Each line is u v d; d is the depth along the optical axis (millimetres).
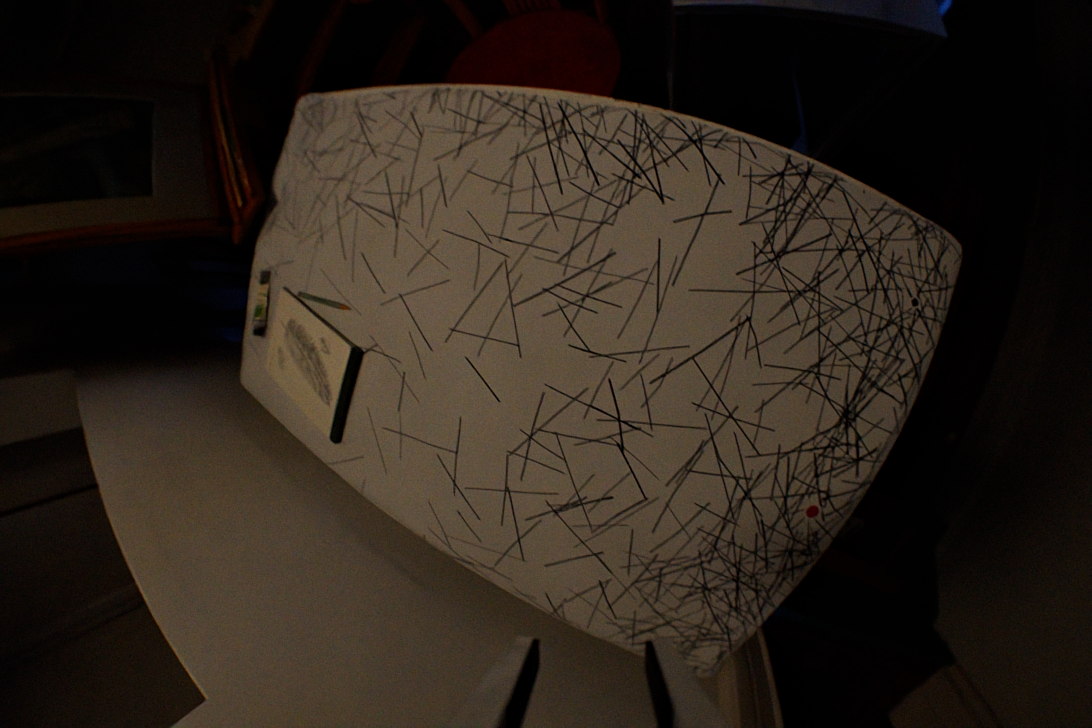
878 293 205
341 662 258
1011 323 542
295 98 733
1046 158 339
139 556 221
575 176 278
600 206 276
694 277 259
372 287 371
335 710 209
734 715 282
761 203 230
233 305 1025
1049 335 401
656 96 878
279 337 439
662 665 66
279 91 766
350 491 509
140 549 228
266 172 1123
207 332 762
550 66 509
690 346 268
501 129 294
